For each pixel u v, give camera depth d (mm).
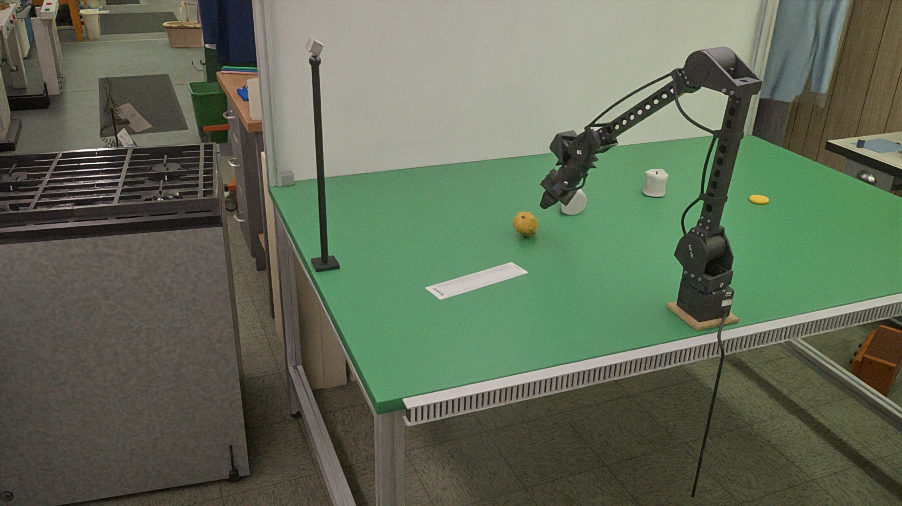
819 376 3128
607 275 1946
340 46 2363
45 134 5689
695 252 1698
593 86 2749
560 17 2590
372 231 2151
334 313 1747
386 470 1550
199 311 2212
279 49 2301
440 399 1475
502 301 1815
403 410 1502
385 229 2165
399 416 1504
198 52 8344
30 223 2028
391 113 2514
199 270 2159
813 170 2698
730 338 1699
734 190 2505
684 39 2805
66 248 2036
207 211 2161
